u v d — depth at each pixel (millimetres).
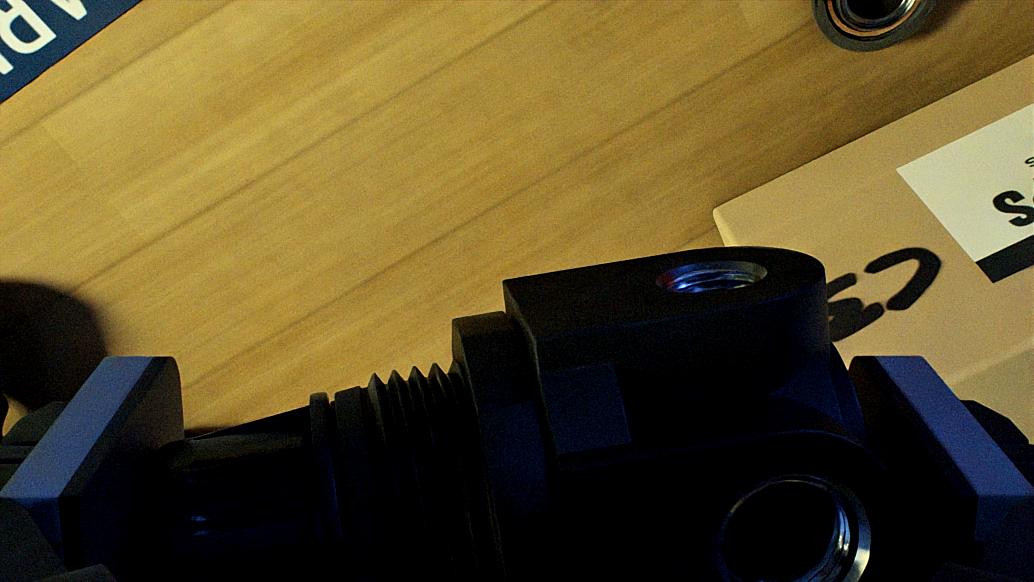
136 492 132
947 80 379
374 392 134
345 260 372
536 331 128
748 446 122
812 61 367
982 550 114
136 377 140
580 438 124
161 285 365
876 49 360
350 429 131
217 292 369
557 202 375
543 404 126
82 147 339
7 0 315
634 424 128
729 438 122
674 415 129
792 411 127
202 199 353
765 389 130
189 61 332
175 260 361
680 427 126
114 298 364
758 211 376
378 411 132
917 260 338
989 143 358
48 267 355
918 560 125
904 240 346
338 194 360
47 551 103
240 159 349
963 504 115
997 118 365
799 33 361
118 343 372
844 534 128
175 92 336
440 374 136
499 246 379
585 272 145
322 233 366
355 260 372
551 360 127
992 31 373
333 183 358
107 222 351
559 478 122
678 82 362
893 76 374
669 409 129
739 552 136
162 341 374
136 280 362
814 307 132
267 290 372
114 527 125
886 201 359
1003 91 372
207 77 335
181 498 129
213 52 332
